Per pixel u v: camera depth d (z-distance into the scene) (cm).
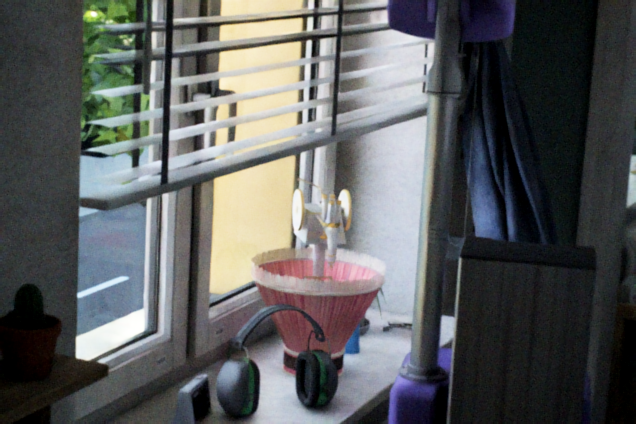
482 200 343.7
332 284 285.8
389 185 348.0
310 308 288.9
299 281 286.0
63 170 200.6
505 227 345.6
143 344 275.6
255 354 312.7
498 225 341.6
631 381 533.5
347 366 307.8
